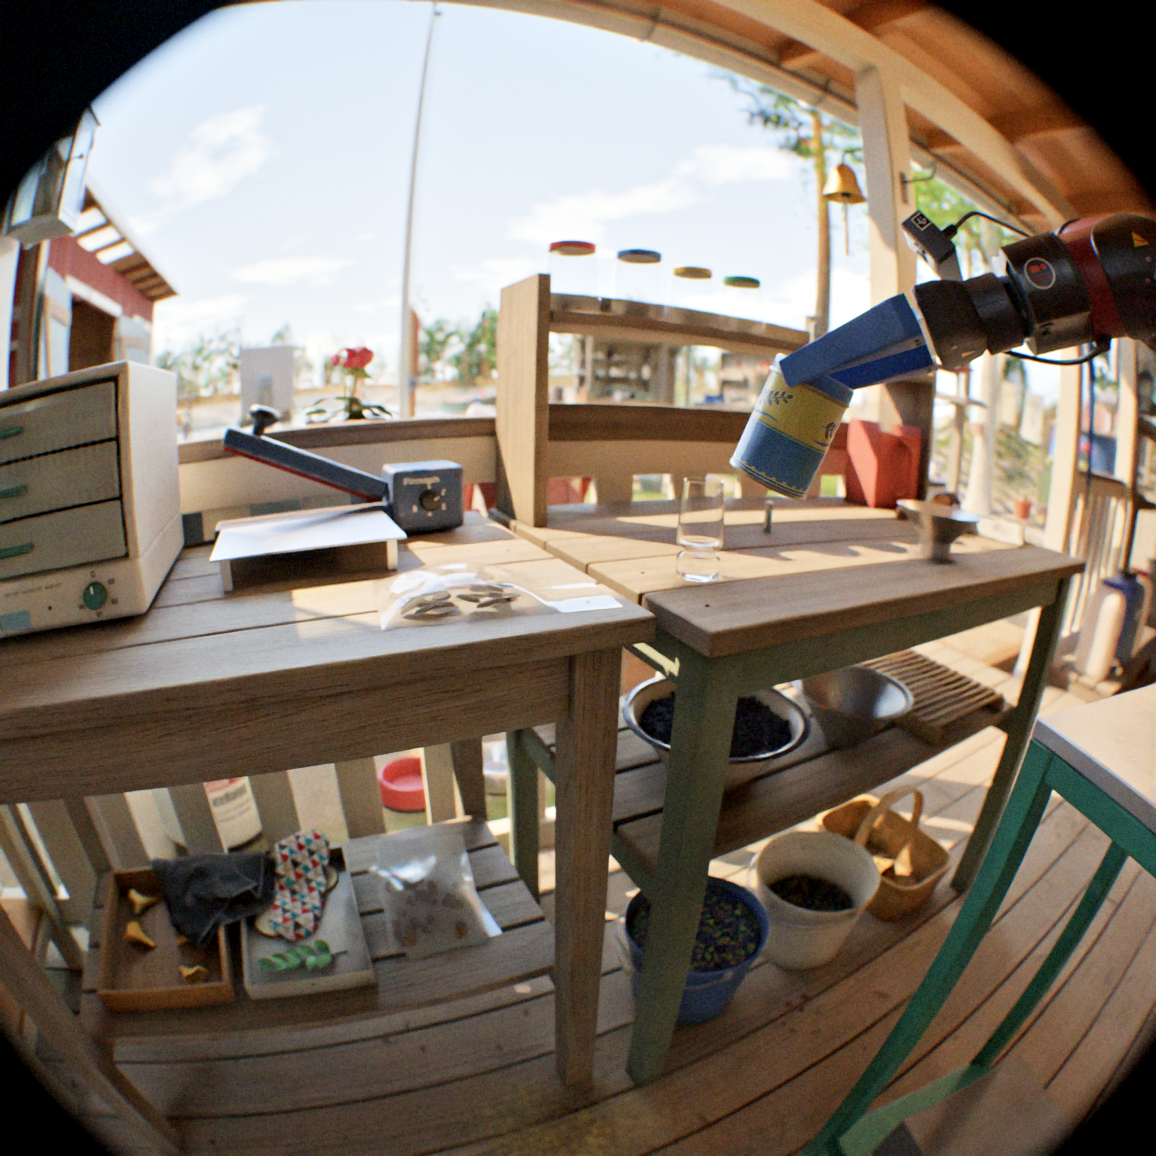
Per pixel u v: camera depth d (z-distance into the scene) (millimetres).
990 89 1082
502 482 924
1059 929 965
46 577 420
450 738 526
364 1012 636
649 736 777
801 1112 711
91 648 425
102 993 510
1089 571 2270
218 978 630
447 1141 673
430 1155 644
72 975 772
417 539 774
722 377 10703
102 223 2808
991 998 849
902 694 908
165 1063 684
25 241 510
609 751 590
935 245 350
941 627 727
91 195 2309
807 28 862
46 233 522
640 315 948
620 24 1065
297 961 682
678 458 1088
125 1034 498
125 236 3300
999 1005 827
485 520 884
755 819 768
